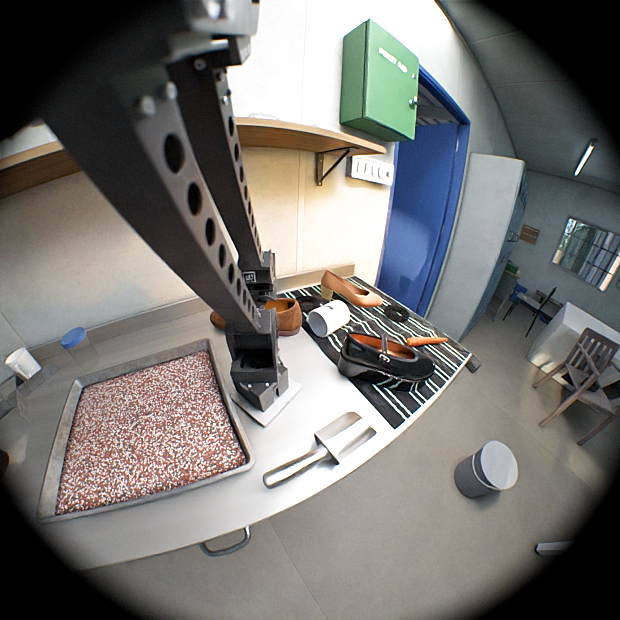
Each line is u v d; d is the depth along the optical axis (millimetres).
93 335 449
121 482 182
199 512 192
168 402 345
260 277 375
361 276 1033
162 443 267
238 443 301
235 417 322
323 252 831
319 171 615
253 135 356
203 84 62
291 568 432
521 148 1339
